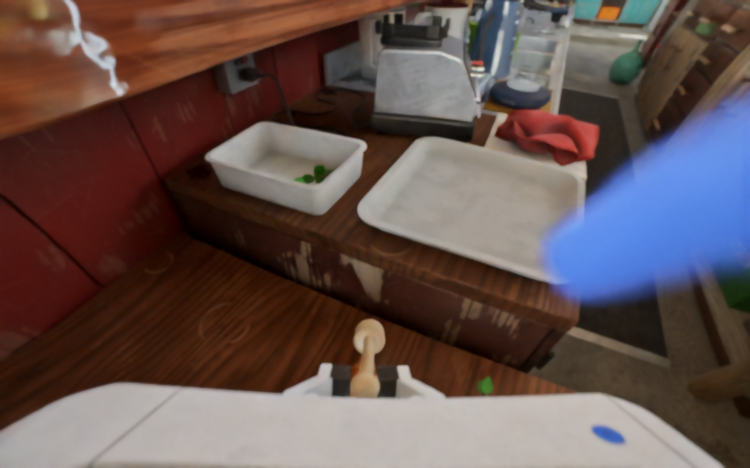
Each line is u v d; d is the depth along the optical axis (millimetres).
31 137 409
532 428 96
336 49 929
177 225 669
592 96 3059
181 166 632
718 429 939
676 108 1957
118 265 574
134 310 521
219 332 496
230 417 97
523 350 452
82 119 450
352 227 489
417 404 110
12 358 457
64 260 490
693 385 1005
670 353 1111
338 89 903
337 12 255
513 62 1372
